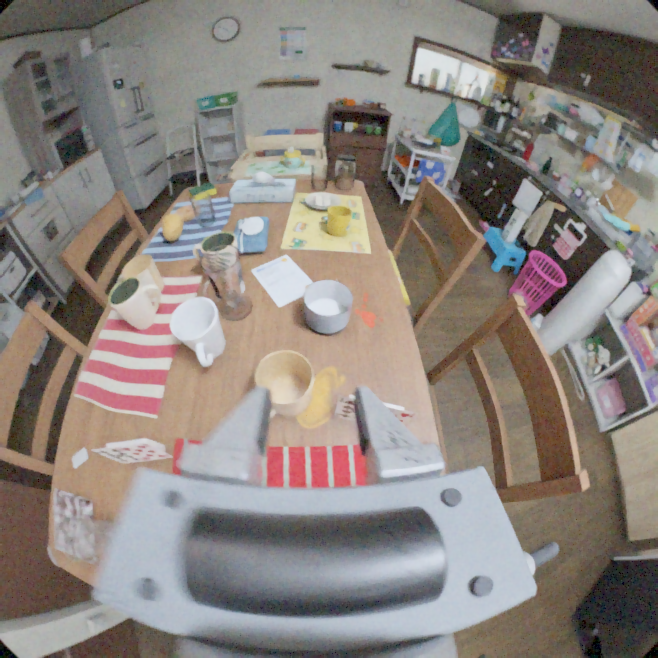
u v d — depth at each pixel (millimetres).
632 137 629
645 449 621
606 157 857
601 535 590
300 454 372
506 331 478
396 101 1983
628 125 589
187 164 2386
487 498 57
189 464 71
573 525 690
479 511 53
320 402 427
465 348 598
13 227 717
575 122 1122
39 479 402
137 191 1897
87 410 357
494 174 1968
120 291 432
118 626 283
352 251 668
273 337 498
